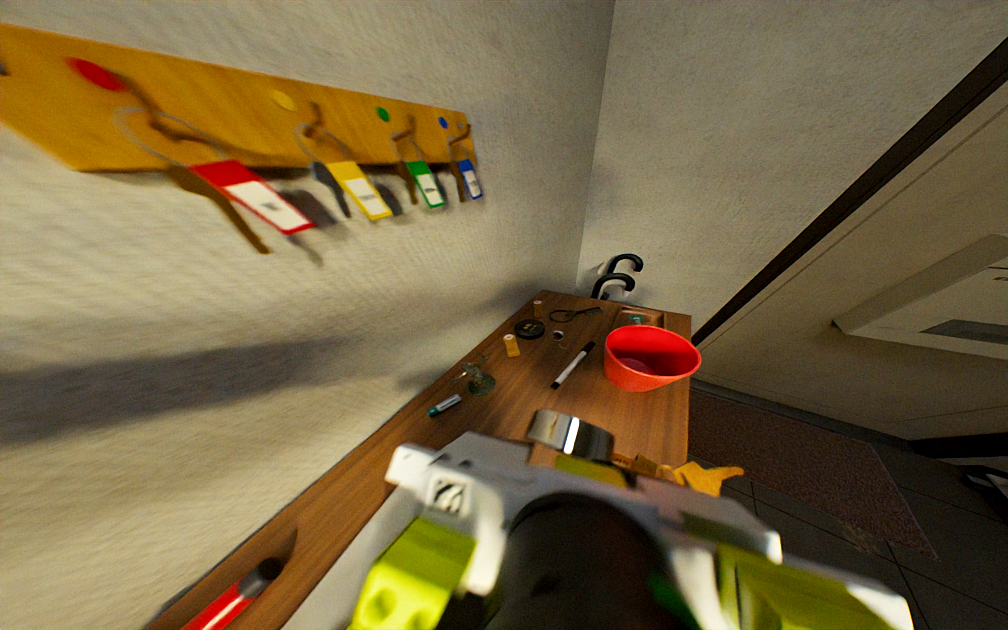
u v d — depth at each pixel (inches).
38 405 4.07
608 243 27.52
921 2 10.38
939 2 10.22
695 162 18.20
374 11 5.65
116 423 4.84
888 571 21.68
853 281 20.49
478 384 12.61
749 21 12.67
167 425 5.46
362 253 7.63
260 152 4.78
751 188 17.80
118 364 4.58
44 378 4.02
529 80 10.85
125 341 4.55
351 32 5.46
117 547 5.56
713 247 22.32
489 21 8.14
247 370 6.31
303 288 6.65
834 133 14.11
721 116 15.75
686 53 14.46
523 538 2.34
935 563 21.80
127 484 5.30
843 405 31.20
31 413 4.05
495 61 8.96
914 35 10.97
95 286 4.08
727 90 14.80
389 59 6.25
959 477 26.98
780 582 2.07
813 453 30.28
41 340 3.87
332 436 9.44
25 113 3.03
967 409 24.10
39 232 3.55
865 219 17.31
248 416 6.75
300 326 6.96
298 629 5.87
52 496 4.54
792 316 25.38
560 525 2.32
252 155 4.71
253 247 5.03
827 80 12.90
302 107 5.02
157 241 4.41
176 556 6.62
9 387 3.81
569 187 19.48
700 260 23.87
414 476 4.12
